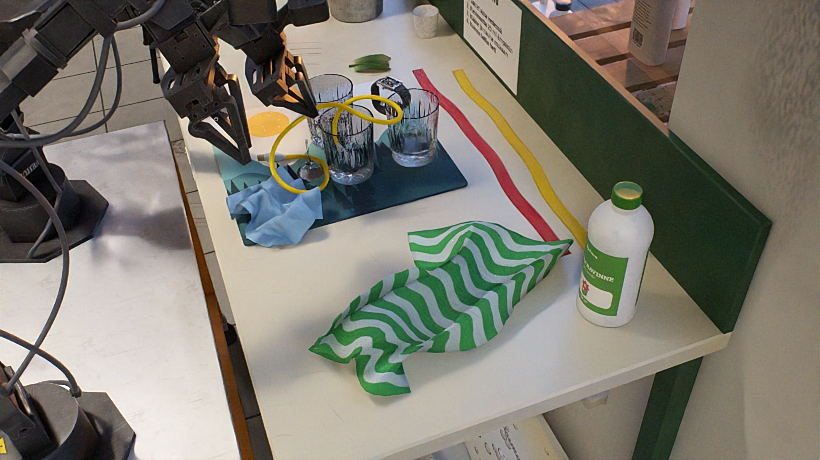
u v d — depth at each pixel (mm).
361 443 817
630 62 1789
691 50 854
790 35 715
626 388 1221
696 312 932
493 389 861
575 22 1937
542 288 970
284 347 916
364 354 865
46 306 1208
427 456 1352
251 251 1038
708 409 1014
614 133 1013
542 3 2592
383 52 1410
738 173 834
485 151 1178
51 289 1234
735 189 834
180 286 1229
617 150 1017
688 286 945
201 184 1147
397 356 858
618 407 1266
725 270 868
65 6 716
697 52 845
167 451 1011
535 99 1207
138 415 1053
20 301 1218
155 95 2916
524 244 1021
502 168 1147
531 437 1476
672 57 1799
